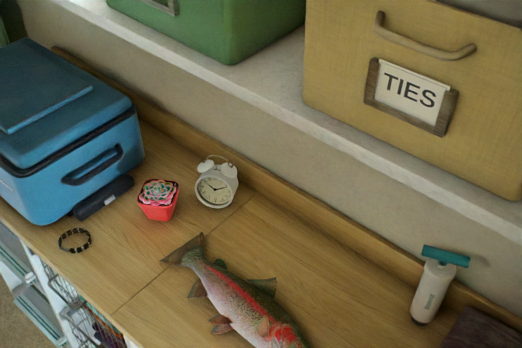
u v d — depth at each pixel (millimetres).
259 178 1360
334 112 675
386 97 600
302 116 687
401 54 563
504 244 978
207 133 1439
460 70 528
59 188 1250
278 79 747
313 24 617
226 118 1344
